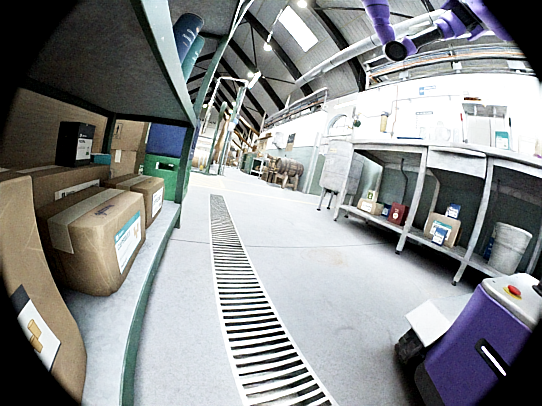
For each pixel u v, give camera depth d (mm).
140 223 285
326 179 1957
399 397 108
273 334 310
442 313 175
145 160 820
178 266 440
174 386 116
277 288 477
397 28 1946
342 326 344
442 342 123
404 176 1565
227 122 12065
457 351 81
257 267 571
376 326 340
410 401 87
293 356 261
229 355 219
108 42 69
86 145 218
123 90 236
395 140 1052
